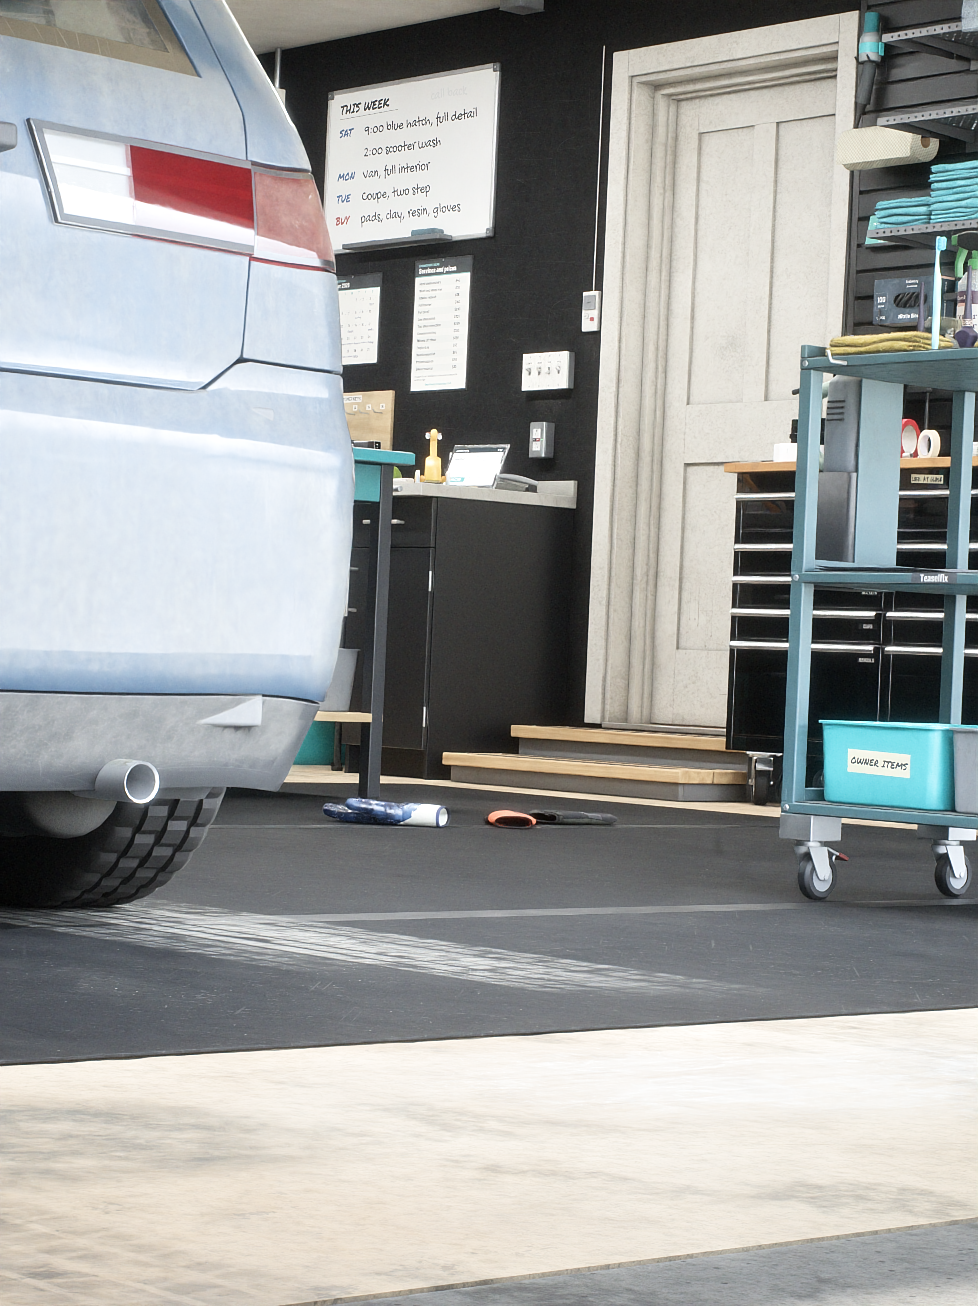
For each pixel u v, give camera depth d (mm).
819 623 8469
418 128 10551
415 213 10547
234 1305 1706
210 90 3748
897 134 8737
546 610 9852
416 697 9564
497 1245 1917
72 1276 1765
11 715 3478
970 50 8676
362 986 3369
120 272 3580
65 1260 1811
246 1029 2935
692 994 3436
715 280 9702
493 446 10030
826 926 4470
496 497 9690
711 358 9704
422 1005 3207
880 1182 2223
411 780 9443
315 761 10457
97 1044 2775
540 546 9829
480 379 10283
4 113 3495
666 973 3664
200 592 3630
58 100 3554
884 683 8286
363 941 3910
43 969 3400
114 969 3433
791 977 3682
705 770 8800
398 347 10609
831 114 9345
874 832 7348
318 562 3777
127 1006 3082
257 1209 2005
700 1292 1798
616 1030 3095
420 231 10430
